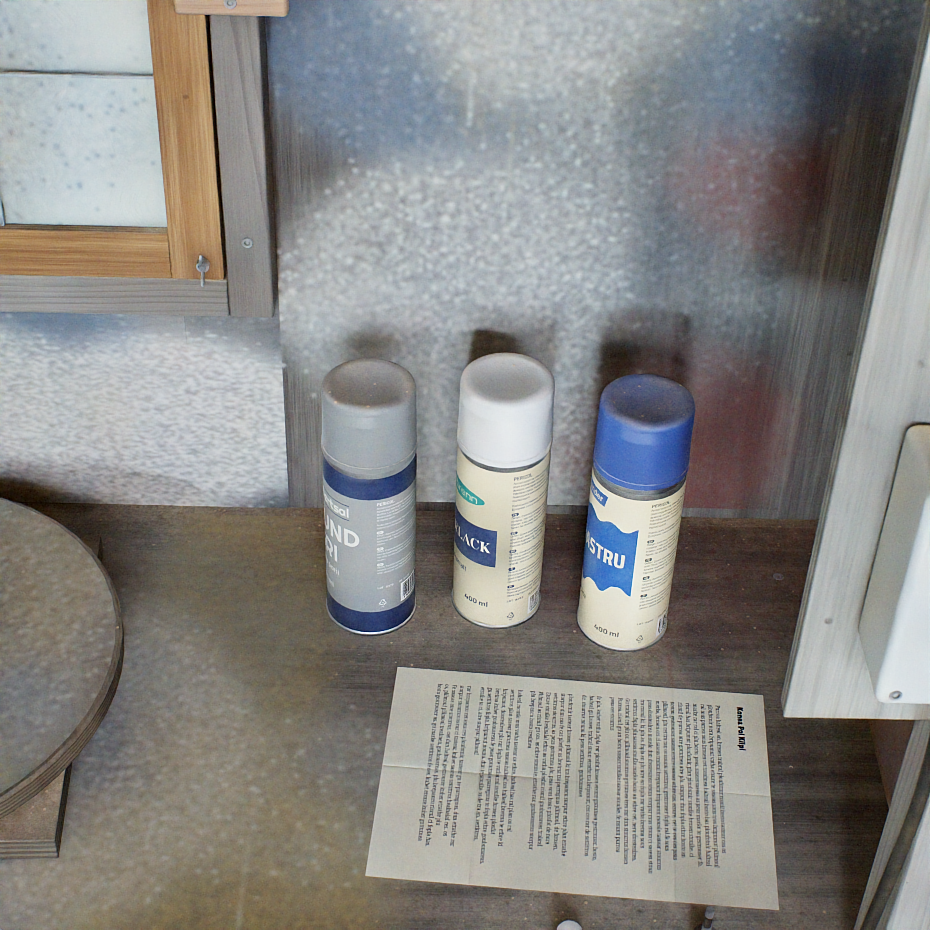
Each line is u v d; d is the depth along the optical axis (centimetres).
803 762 110.7
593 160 110.3
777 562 126.0
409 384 108.9
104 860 103.2
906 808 87.8
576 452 125.8
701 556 126.3
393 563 115.2
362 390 108.4
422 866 103.4
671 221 113.2
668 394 108.8
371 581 115.6
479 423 109.0
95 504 129.3
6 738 104.3
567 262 115.3
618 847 104.9
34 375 121.7
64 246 110.9
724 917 101.0
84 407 123.5
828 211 112.6
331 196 112.2
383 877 102.7
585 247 114.5
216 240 110.6
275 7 99.0
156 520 128.0
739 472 126.8
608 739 111.8
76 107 105.6
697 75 106.5
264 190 108.1
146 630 118.8
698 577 124.5
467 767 109.7
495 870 103.3
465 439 110.9
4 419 124.3
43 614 112.9
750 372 121.0
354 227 113.7
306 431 124.8
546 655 117.9
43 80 104.4
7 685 107.7
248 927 99.7
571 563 125.3
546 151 110.0
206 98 104.1
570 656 117.8
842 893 102.6
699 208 112.5
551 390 109.1
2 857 102.3
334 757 110.1
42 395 122.8
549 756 110.6
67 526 127.2
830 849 105.2
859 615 75.8
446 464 126.6
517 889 102.3
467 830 105.7
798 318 118.1
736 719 113.5
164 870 102.7
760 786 109.0
